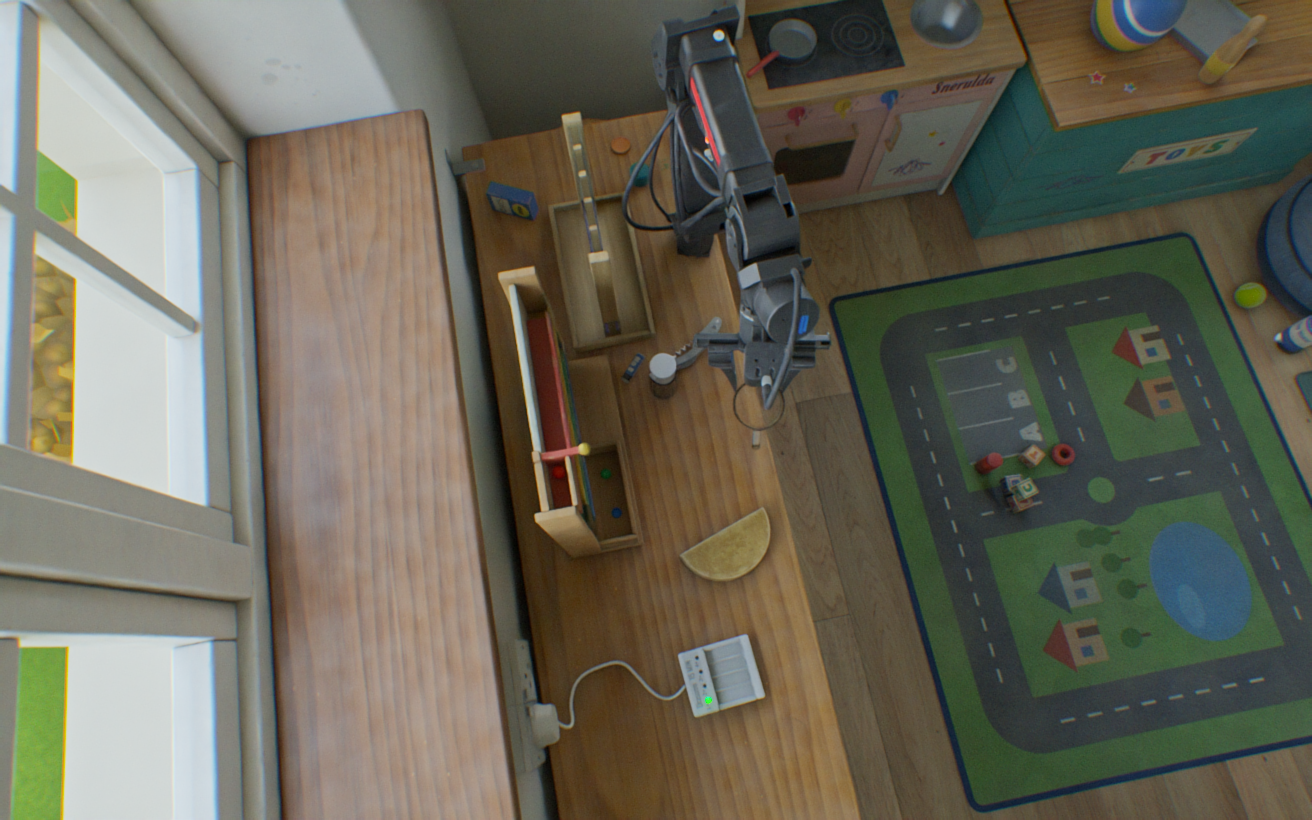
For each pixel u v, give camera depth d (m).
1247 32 1.527
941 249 2.102
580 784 1.026
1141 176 1.965
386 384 0.893
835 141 1.749
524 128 2.027
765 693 1.056
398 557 0.837
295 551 0.840
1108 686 1.775
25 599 0.536
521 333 0.886
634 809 1.017
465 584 0.828
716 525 1.122
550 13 1.690
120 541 0.614
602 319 1.137
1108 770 1.725
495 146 1.309
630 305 1.216
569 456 0.829
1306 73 1.656
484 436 1.125
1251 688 1.771
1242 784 1.719
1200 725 1.750
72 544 0.564
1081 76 1.663
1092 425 1.952
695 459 1.150
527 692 0.882
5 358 0.575
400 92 1.001
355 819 0.764
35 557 0.528
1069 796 1.715
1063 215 2.073
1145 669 1.785
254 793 0.747
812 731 1.042
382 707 0.794
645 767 1.031
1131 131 1.748
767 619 1.084
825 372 2.005
